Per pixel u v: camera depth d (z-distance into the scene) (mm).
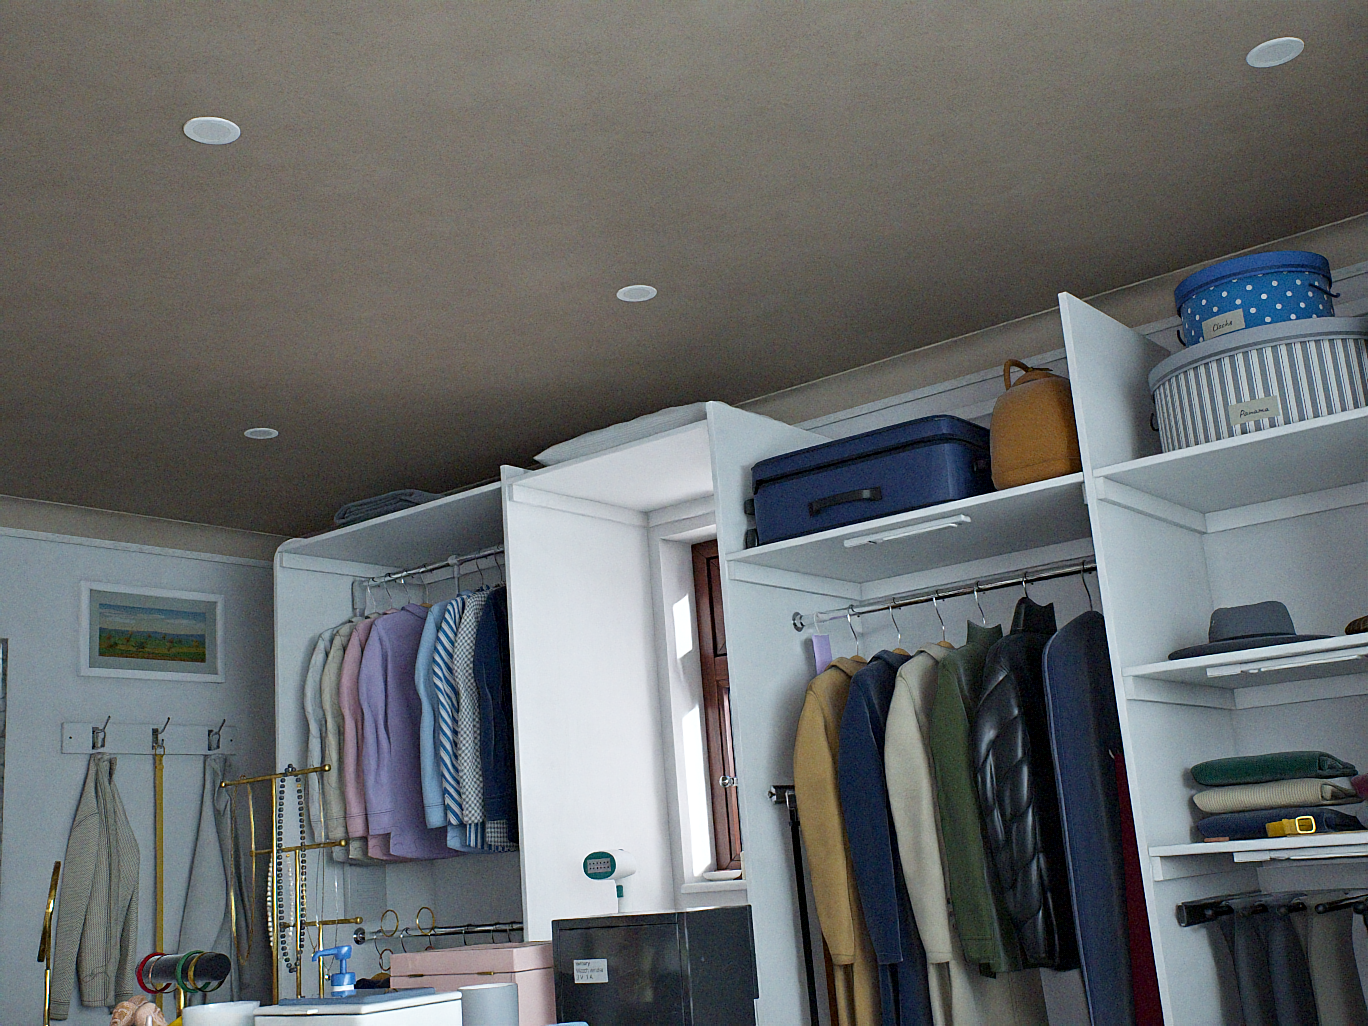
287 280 3185
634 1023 2017
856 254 3284
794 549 3524
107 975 4503
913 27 2404
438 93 2487
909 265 3369
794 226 3114
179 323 3373
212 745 5040
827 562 3709
